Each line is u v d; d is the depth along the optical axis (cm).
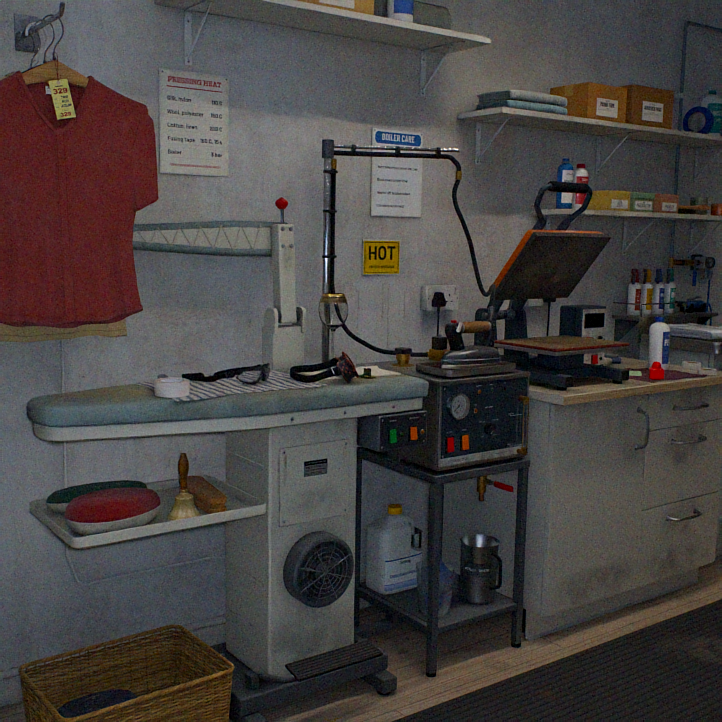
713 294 420.9
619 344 300.5
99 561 261.1
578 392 283.3
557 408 281.1
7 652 248.7
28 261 219.4
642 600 329.2
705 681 269.3
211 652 243.3
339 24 271.3
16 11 231.0
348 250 298.9
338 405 235.2
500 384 273.0
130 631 269.3
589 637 299.0
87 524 205.6
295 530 242.5
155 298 261.7
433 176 316.2
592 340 308.9
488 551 284.6
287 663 246.0
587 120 325.4
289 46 277.5
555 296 319.4
